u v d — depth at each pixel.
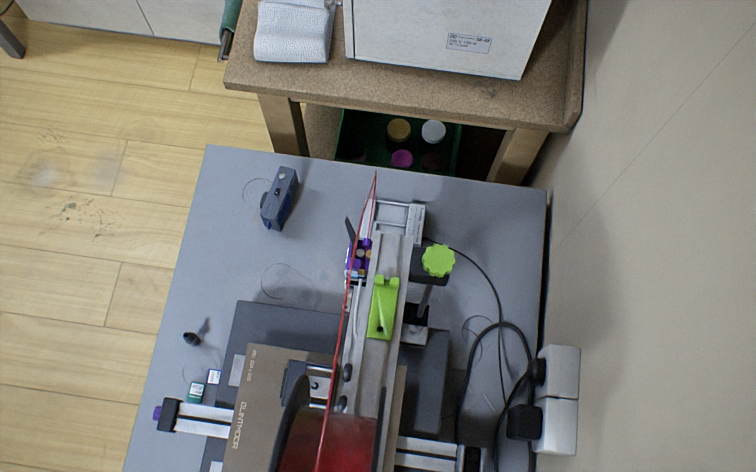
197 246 1.173
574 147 1.115
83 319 1.885
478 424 1.076
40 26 2.208
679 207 0.654
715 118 0.603
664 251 0.675
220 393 1.017
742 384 0.495
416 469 0.983
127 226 1.978
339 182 1.215
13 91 2.126
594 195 0.956
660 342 0.653
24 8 2.039
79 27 2.204
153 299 1.905
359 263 0.849
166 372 1.101
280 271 1.159
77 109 2.106
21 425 1.789
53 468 1.754
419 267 0.671
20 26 2.207
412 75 1.164
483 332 1.119
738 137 0.555
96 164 2.044
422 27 1.048
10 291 1.910
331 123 1.759
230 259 1.166
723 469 0.504
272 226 1.167
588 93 1.074
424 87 1.156
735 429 0.495
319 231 1.184
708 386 0.545
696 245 0.604
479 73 1.145
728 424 0.506
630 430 0.697
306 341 1.044
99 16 2.020
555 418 0.883
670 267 0.655
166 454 1.058
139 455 1.058
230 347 1.040
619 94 0.905
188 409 0.994
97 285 1.918
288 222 1.189
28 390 1.819
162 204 2.001
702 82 0.642
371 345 0.644
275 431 0.949
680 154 0.670
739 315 0.513
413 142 1.736
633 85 0.850
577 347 0.932
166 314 1.133
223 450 0.990
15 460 1.760
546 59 1.176
